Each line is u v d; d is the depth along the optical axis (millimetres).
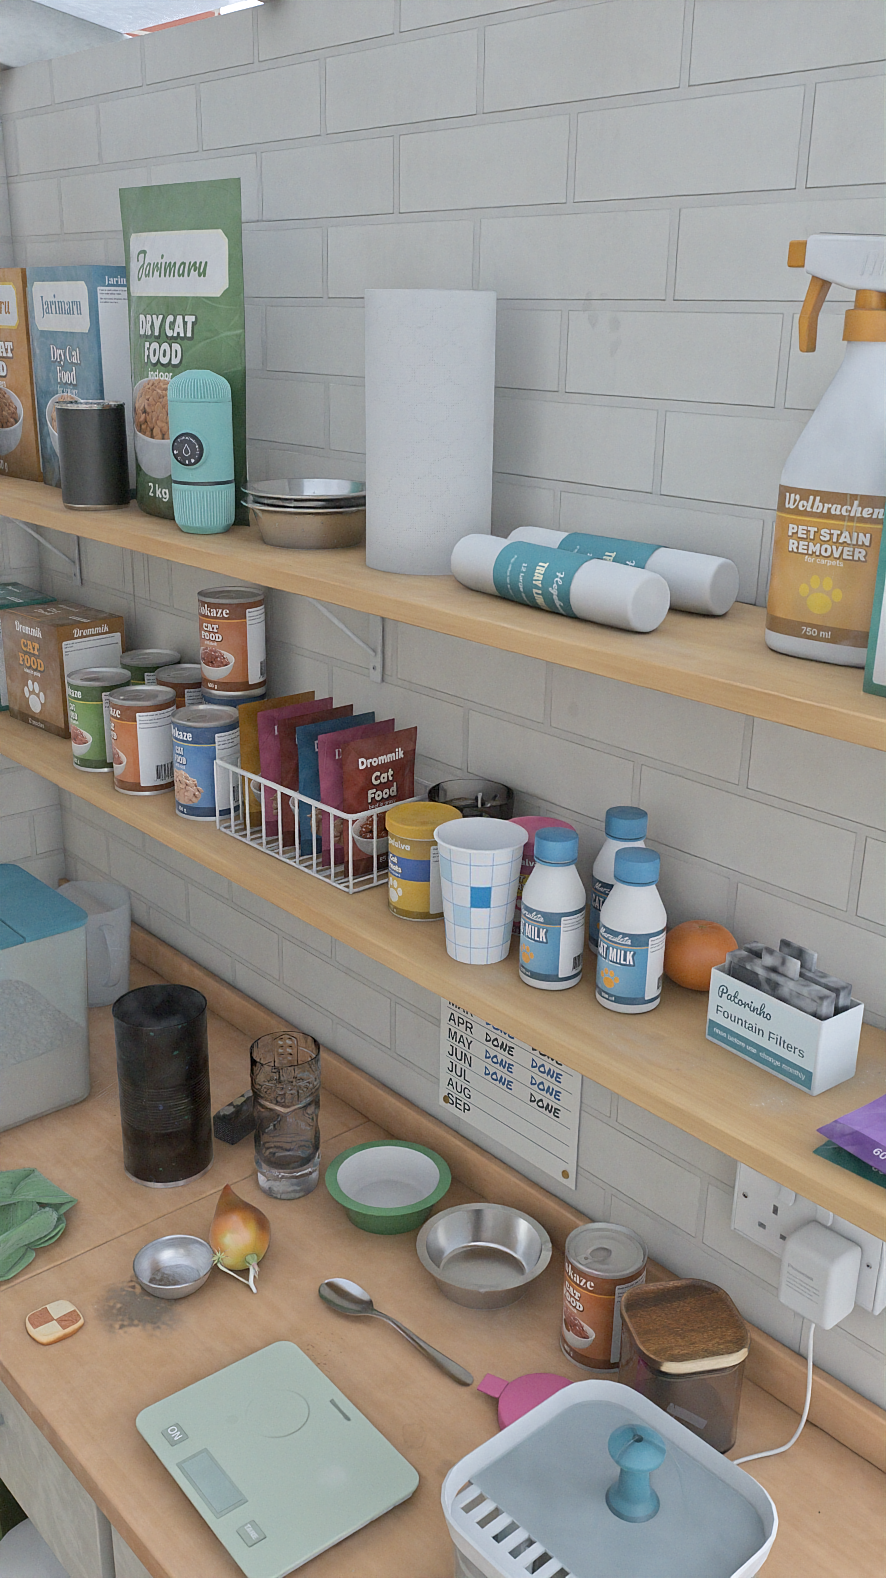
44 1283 1347
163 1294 1315
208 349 1361
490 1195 1476
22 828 2108
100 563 1868
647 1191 1310
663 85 1031
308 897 1284
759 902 1131
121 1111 1494
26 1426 1275
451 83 1193
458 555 1089
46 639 1713
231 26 1404
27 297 1659
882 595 799
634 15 1037
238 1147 1571
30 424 1711
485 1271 1370
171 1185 1496
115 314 1518
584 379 1151
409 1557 1058
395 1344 1276
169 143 1532
